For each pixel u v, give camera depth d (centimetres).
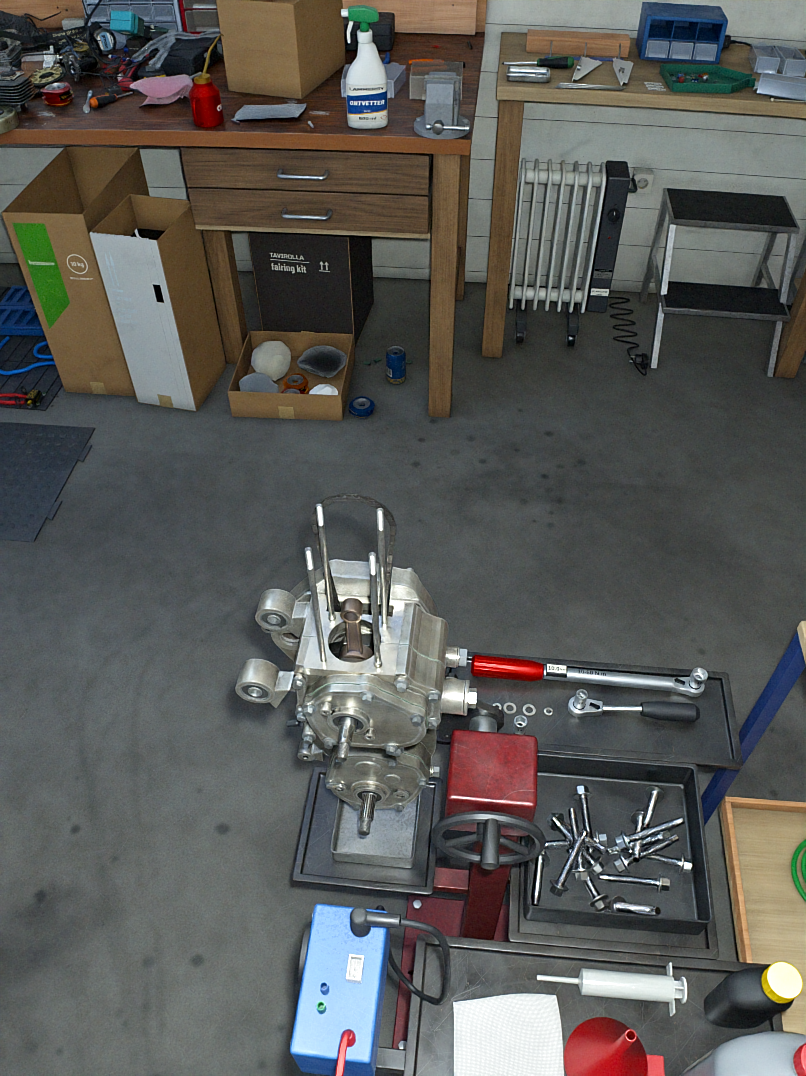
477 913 121.5
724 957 159.6
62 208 263.9
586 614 216.1
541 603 218.6
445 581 223.6
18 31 246.6
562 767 121.3
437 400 264.1
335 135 201.1
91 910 166.1
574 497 244.7
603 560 228.4
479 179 292.8
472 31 252.4
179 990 156.1
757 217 269.5
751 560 228.2
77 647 209.5
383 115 201.2
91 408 273.3
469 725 97.4
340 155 206.3
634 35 252.7
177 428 266.1
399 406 272.9
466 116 208.5
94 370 271.0
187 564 227.9
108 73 229.5
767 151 274.0
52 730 193.7
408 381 281.8
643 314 309.2
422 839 122.2
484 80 267.8
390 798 109.4
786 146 272.0
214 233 252.6
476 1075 96.8
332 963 73.9
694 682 129.3
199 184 215.5
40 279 247.0
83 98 220.5
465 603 218.6
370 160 206.5
